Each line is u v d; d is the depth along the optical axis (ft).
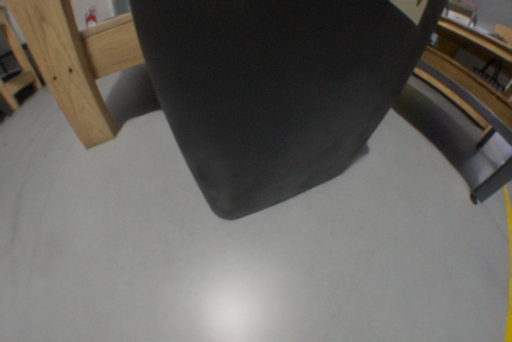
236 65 0.214
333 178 0.898
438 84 3.920
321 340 0.402
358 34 0.237
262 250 0.629
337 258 0.617
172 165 0.864
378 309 0.460
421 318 0.386
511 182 1.212
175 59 0.178
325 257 0.620
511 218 0.685
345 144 0.602
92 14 3.344
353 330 0.416
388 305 0.464
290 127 0.380
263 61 0.226
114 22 0.541
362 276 0.562
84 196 0.654
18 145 0.806
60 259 0.403
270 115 0.324
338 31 0.222
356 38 0.244
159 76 0.201
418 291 0.479
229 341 0.393
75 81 0.556
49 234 0.450
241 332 0.420
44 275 0.315
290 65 0.250
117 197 0.693
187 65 0.187
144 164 0.849
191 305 0.461
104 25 0.516
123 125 1.074
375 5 0.188
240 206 0.605
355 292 0.519
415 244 0.643
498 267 0.414
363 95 0.403
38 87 2.327
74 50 0.443
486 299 0.316
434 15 0.221
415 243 0.646
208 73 0.206
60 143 0.895
